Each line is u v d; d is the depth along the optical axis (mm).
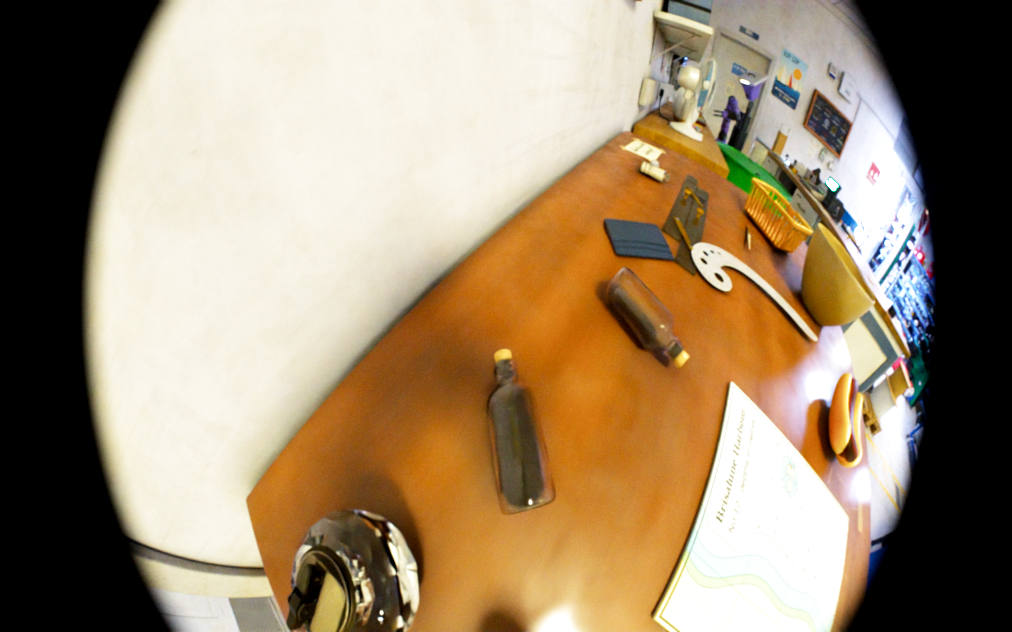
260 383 127
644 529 124
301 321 151
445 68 164
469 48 171
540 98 288
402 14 112
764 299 243
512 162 305
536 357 209
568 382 194
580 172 443
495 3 160
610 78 452
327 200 137
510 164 303
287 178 106
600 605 99
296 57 75
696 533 110
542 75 268
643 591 99
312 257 143
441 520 135
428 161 199
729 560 90
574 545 124
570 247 299
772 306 235
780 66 1215
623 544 121
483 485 150
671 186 437
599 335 221
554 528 132
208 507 76
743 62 1687
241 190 81
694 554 102
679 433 160
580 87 361
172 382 54
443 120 191
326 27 79
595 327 226
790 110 1415
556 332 224
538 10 202
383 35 111
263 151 85
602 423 173
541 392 190
